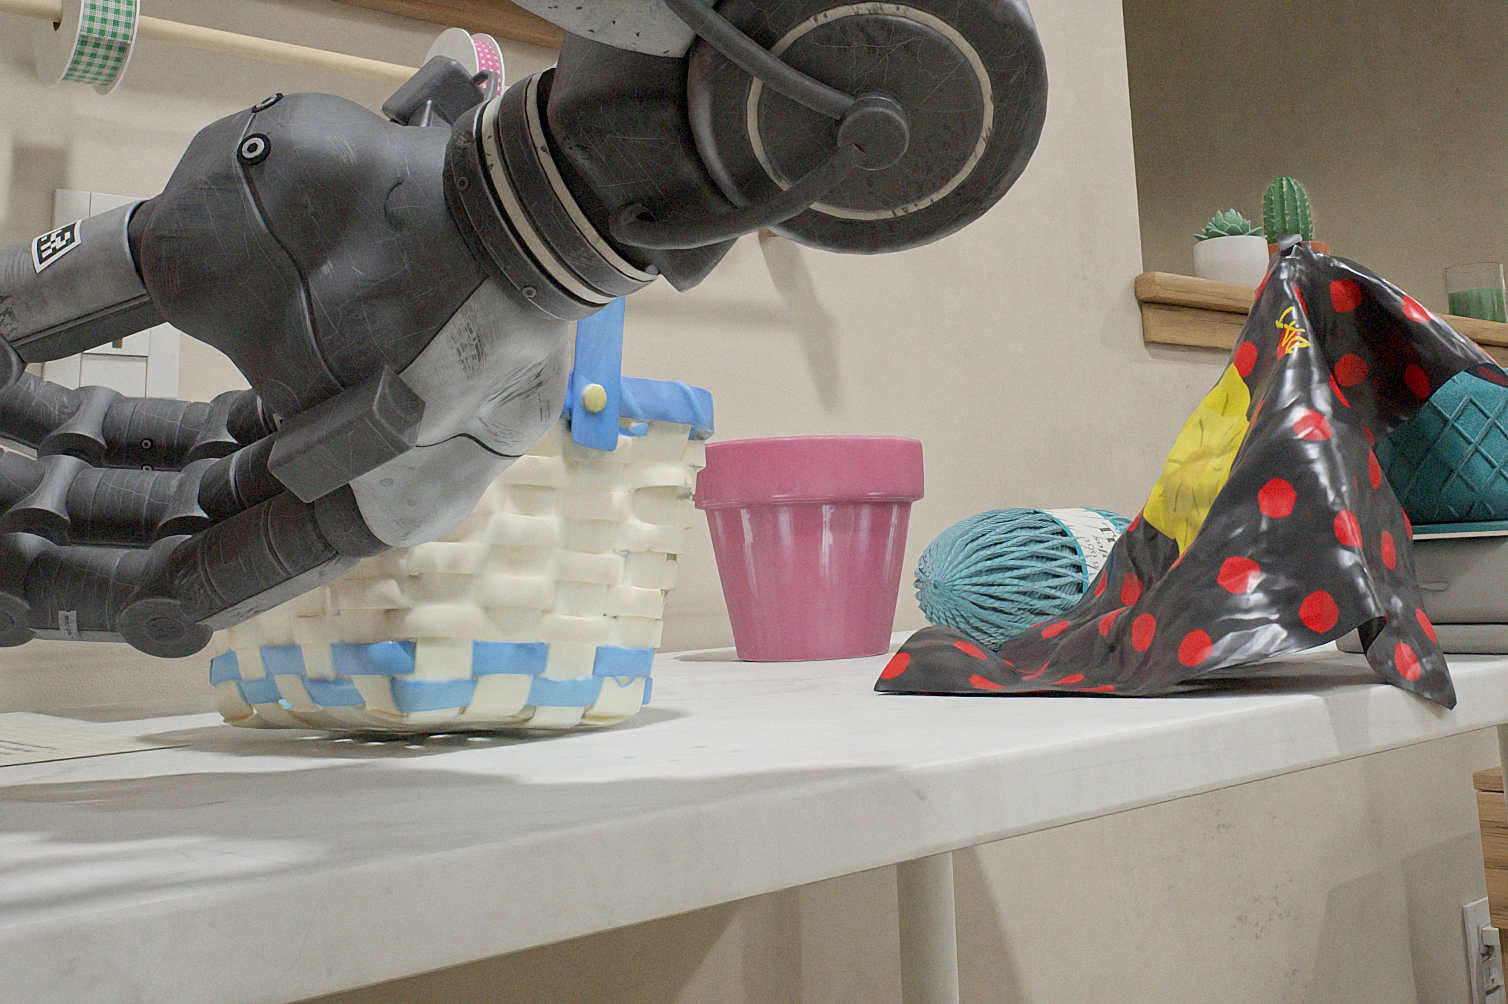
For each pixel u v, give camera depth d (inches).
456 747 20.84
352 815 15.09
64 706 32.91
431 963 12.85
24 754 22.41
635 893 14.23
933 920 43.14
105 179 35.34
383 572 20.16
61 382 33.75
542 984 39.16
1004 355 55.17
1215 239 68.39
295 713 22.08
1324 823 63.56
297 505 15.96
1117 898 54.27
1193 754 20.11
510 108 14.89
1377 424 27.73
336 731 22.88
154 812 15.97
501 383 15.86
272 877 12.18
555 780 16.97
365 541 15.91
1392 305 26.73
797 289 49.04
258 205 14.47
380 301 14.42
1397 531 25.81
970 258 54.84
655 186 14.28
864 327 50.74
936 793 16.96
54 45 32.40
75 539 17.14
